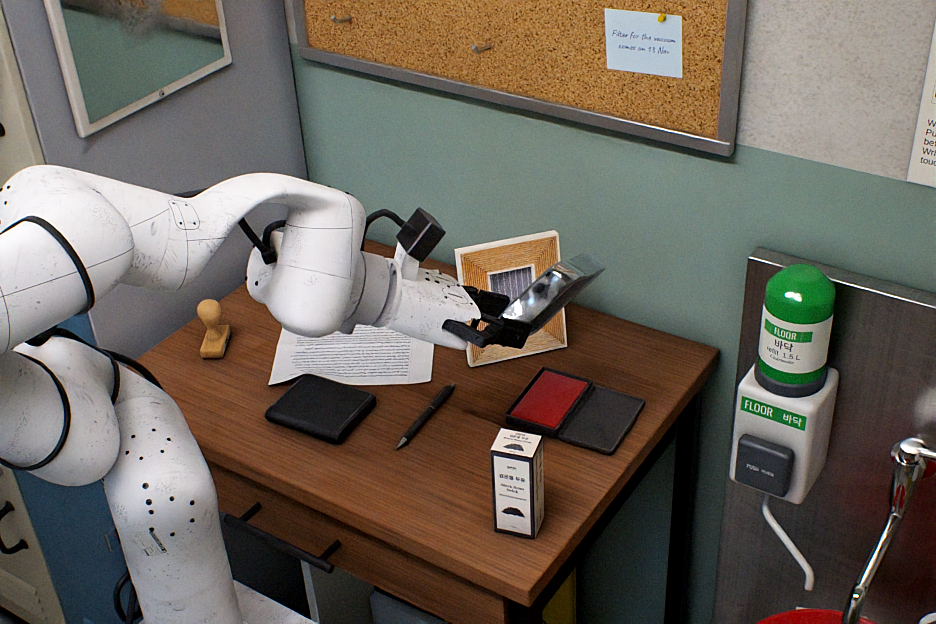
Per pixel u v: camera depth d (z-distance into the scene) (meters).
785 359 1.391
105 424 1.043
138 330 1.650
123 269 0.923
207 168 1.675
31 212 0.894
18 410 0.979
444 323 1.252
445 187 1.724
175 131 1.603
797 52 1.321
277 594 2.135
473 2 1.513
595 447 1.422
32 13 1.362
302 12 1.680
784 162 1.399
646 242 1.571
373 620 2.119
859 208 1.375
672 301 1.597
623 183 1.544
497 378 1.554
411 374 1.568
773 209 1.439
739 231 1.482
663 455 1.752
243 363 1.605
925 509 1.499
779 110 1.369
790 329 1.367
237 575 2.015
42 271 0.880
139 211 0.984
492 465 1.267
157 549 1.107
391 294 1.234
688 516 1.722
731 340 1.575
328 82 1.748
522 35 1.497
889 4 1.238
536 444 1.259
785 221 1.438
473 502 1.364
